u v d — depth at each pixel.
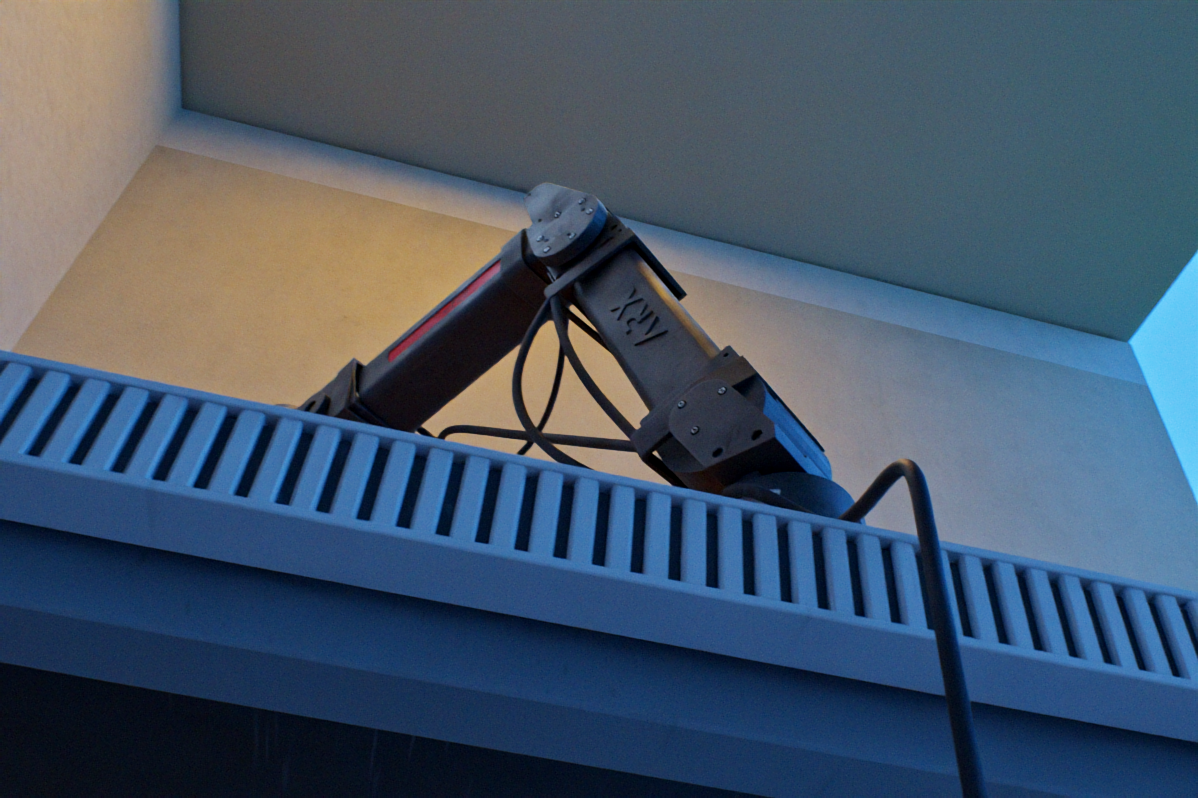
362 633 0.357
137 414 0.350
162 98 2.384
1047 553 2.193
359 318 2.181
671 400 0.534
